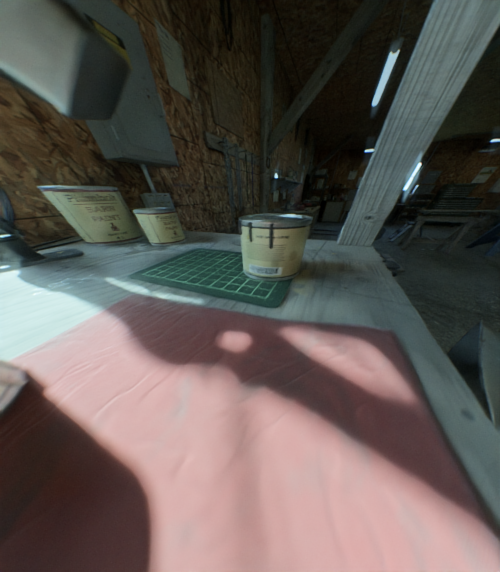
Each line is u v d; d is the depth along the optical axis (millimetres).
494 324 1322
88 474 89
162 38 695
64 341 170
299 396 122
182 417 111
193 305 223
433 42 232
